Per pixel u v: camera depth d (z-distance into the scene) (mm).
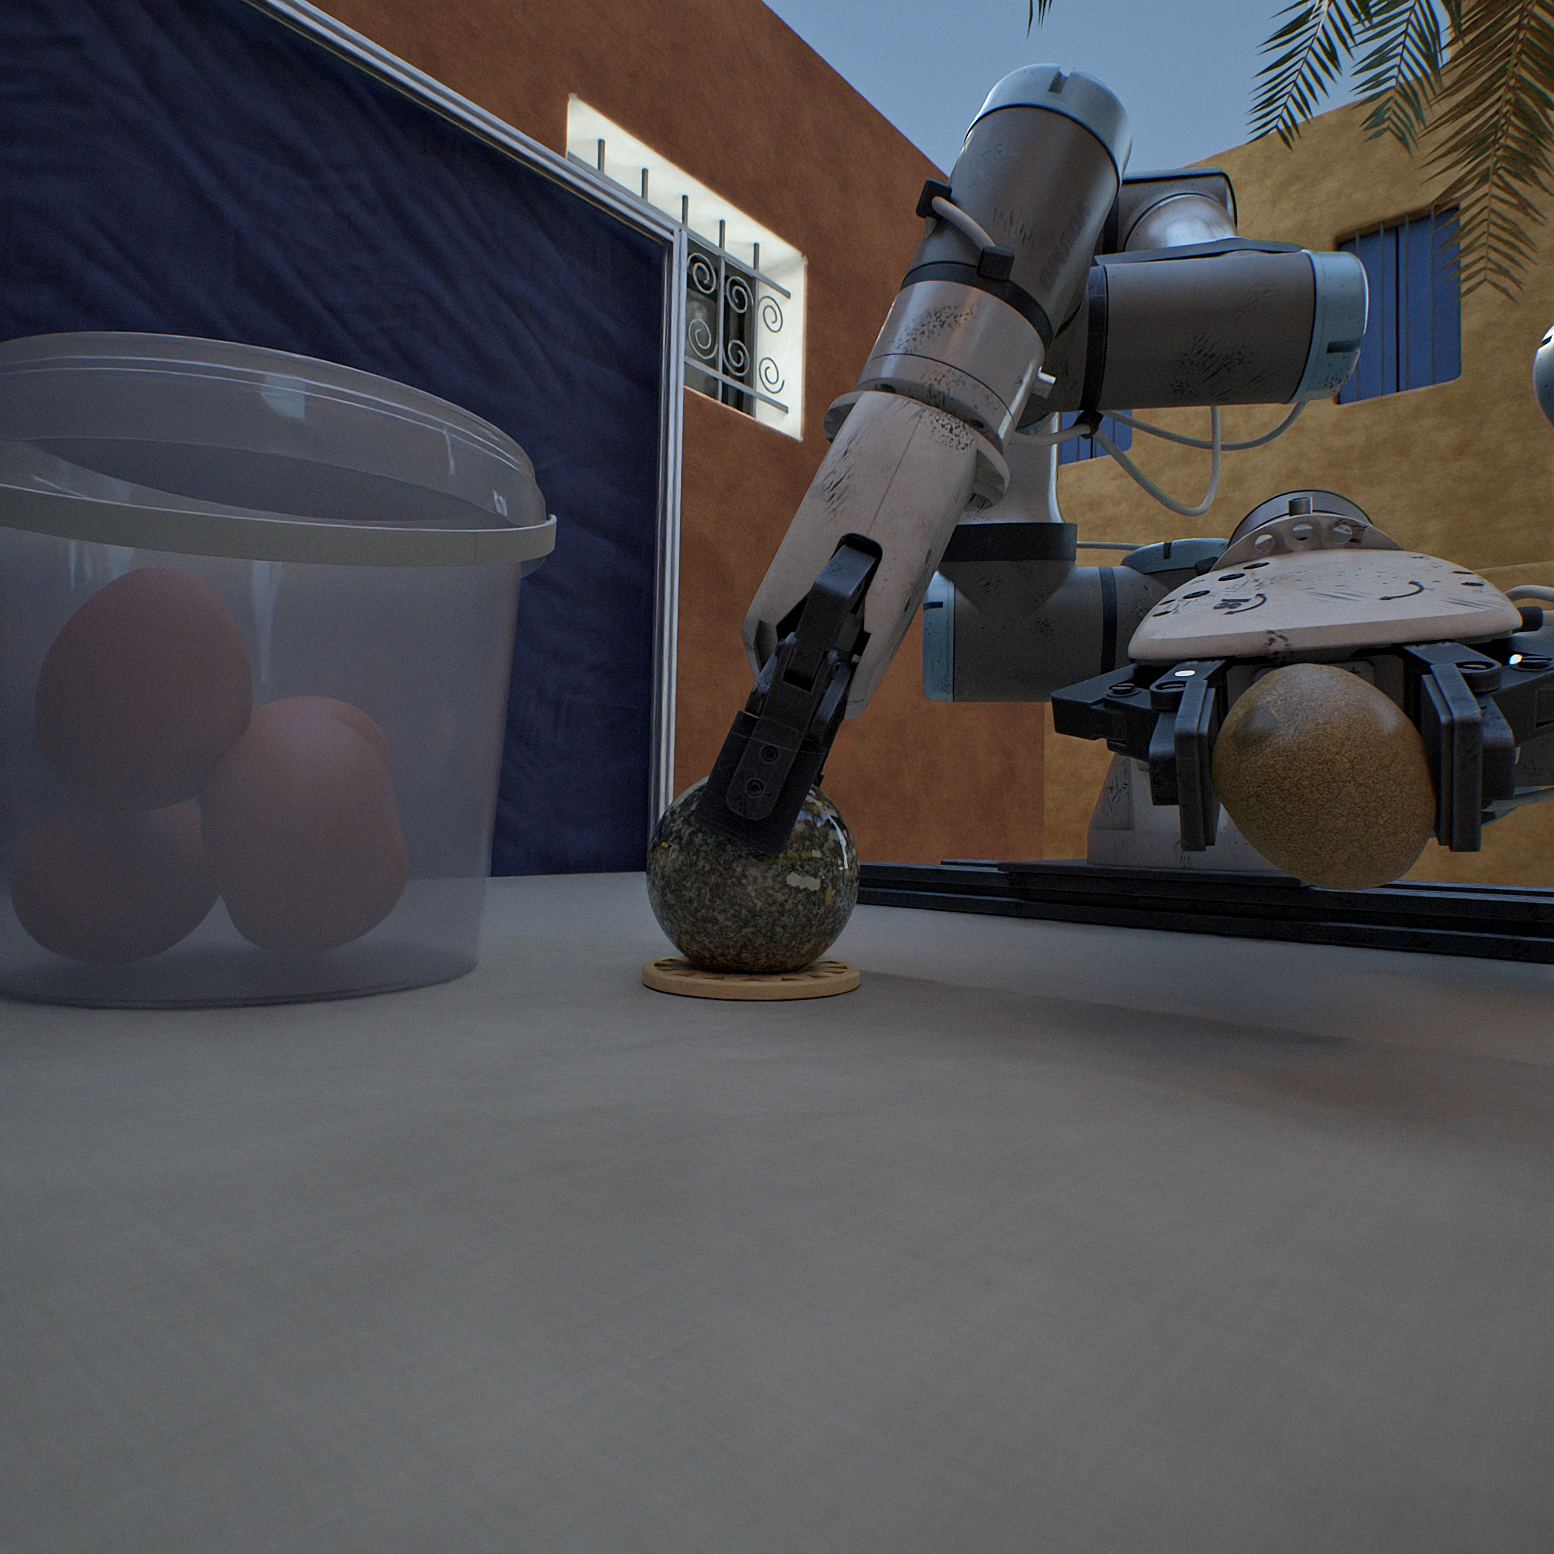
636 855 1127
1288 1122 214
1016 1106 221
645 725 1138
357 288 896
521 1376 111
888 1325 124
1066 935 570
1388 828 212
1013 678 667
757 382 2906
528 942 484
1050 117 377
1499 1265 145
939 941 529
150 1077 230
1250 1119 215
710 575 2511
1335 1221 160
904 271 3195
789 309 2842
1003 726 3655
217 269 811
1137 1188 173
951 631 660
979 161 383
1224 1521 90
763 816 331
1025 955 481
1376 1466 99
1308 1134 205
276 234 848
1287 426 567
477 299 979
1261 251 465
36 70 719
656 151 2391
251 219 833
